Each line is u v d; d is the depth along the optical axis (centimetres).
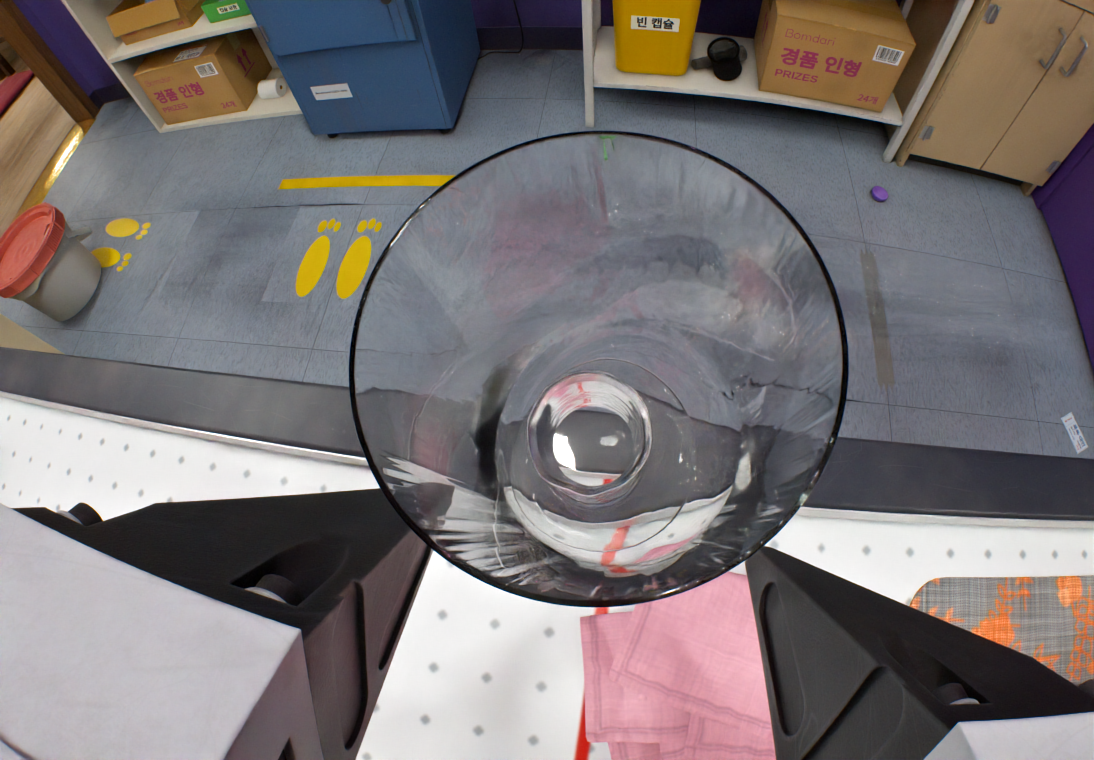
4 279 121.9
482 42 164.8
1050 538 27.5
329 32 116.1
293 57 125.4
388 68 128.1
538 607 30.0
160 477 35.2
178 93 158.0
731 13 140.4
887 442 29.5
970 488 27.7
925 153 125.4
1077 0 70.5
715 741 24.9
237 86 159.3
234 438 33.8
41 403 38.0
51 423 38.2
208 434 34.3
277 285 136.1
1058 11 75.0
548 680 28.4
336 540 6.7
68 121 194.2
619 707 27.1
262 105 167.3
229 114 168.2
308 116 145.9
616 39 125.2
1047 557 27.1
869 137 139.7
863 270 122.0
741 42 137.5
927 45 110.3
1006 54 90.2
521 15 153.6
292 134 160.6
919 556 28.6
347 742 6.2
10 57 258.7
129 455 36.2
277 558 5.8
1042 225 123.5
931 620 7.0
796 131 141.9
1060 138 103.8
